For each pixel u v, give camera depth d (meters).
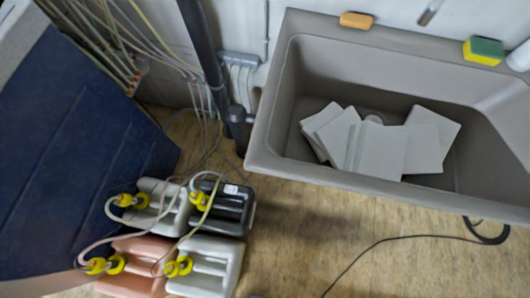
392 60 0.658
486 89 0.678
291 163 0.505
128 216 0.930
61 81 0.591
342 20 0.625
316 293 1.203
